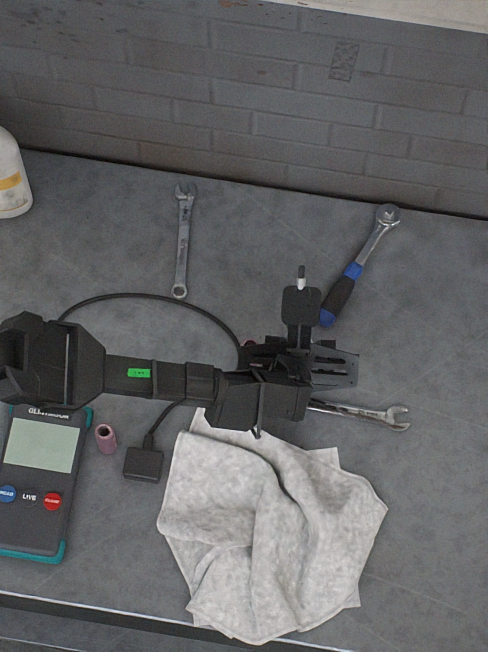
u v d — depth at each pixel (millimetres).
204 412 1840
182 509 1980
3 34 1887
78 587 1953
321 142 2011
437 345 2063
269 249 2107
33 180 2138
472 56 1754
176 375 1787
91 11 1801
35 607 2012
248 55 1835
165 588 1954
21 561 1964
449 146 1964
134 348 2059
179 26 1799
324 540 1922
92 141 2123
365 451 2014
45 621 2617
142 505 1989
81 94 1999
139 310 2076
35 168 2144
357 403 2036
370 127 1951
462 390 2043
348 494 1968
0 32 1884
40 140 2148
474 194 2079
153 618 1942
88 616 2008
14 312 2074
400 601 1951
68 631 2612
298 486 1947
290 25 1756
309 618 1937
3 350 1696
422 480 2002
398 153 2004
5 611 2622
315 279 2093
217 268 2097
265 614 1900
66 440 1989
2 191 2035
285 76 1866
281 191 2135
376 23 1723
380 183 2095
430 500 1993
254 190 2136
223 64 1864
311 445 2016
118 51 1878
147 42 1846
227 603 1928
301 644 1933
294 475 1952
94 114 2046
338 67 1826
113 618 1989
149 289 2086
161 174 2143
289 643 1936
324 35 1764
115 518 1983
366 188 2117
